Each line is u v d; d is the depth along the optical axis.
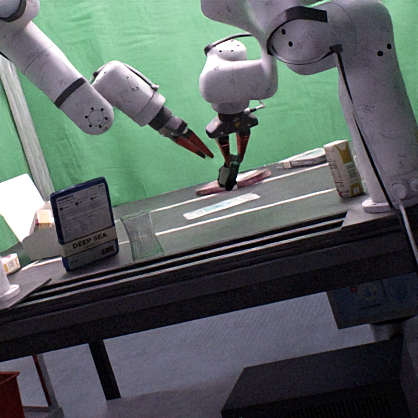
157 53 2.714
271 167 2.550
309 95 2.581
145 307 1.418
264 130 2.640
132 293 1.430
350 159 1.680
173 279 1.411
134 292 1.433
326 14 1.294
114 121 2.789
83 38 2.800
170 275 1.416
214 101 1.686
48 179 2.849
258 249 1.363
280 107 2.607
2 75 2.839
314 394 1.976
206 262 1.391
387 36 1.324
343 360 2.128
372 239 1.294
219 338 3.956
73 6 2.800
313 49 1.280
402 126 1.314
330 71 2.569
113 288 1.446
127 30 2.749
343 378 2.015
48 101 2.859
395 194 1.254
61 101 1.743
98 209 1.823
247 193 2.169
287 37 1.305
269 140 2.638
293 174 2.253
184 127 1.810
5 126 2.794
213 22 2.664
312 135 2.586
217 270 1.386
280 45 1.325
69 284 1.620
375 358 2.076
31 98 2.883
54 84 1.749
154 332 4.402
